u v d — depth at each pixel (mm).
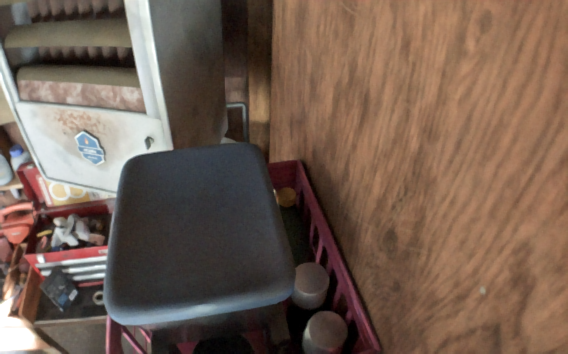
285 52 665
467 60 205
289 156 752
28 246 1124
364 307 432
